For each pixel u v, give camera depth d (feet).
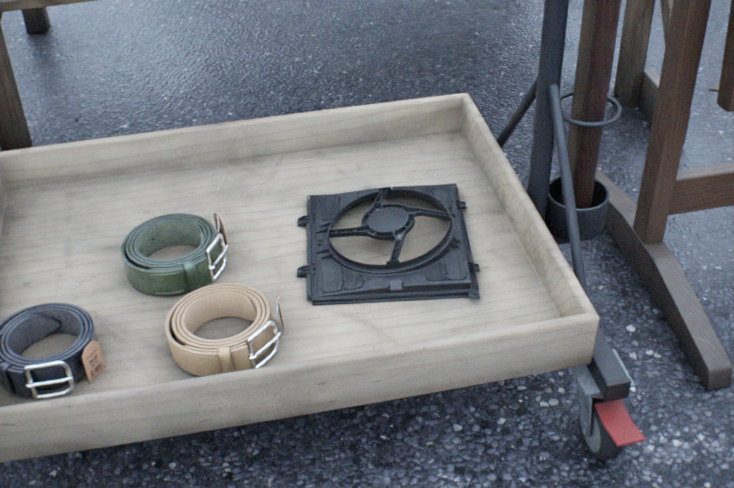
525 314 3.382
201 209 3.892
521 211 3.638
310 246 3.654
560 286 3.324
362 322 3.357
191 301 3.280
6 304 3.434
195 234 3.632
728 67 3.390
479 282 3.522
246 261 3.627
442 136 4.317
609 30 3.229
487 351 3.074
